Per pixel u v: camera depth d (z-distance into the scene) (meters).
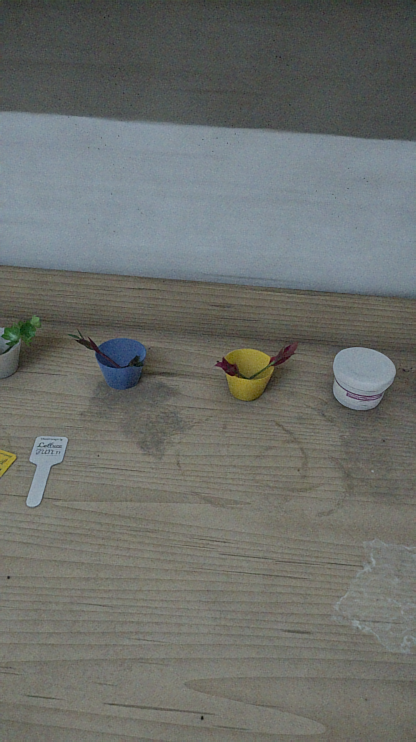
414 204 0.764
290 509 0.629
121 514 0.612
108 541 0.584
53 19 0.660
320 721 0.459
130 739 0.442
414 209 0.769
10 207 0.815
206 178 0.765
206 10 0.642
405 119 0.698
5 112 0.732
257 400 0.774
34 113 0.729
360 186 0.755
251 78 0.683
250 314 0.863
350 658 0.501
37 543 0.578
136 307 0.872
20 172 0.781
